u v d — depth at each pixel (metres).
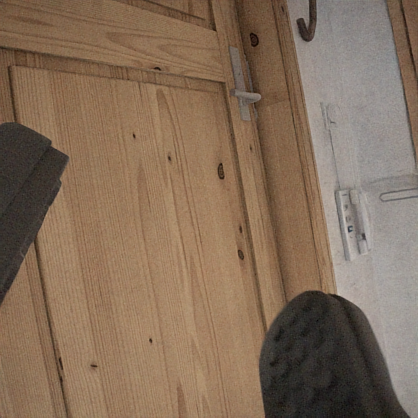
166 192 1.014
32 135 0.062
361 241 1.450
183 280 1.019
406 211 1.528
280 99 1.292
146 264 0.940
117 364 0.849
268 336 0.088
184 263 1.029
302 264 1.301
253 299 1.216
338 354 0.069
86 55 0.886
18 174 0.054
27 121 0.771
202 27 1.197
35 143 0.061
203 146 1.138
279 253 1.341
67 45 0.853
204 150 1.139
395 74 1.505
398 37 1.472
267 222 1.314
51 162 0.061
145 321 0.917
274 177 1.327
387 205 1.564
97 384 0.808
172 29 1.100
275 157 1.319
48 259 0.769
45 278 0.760
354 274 1.471
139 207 0.947
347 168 1.540
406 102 1.493
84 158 0.855
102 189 0.879
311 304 0.081
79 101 0.863
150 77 1.035
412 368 1.560
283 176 1.310
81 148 0.853
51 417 0.726
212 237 1.118
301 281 1.308
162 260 0.977
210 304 1.078
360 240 1.455
